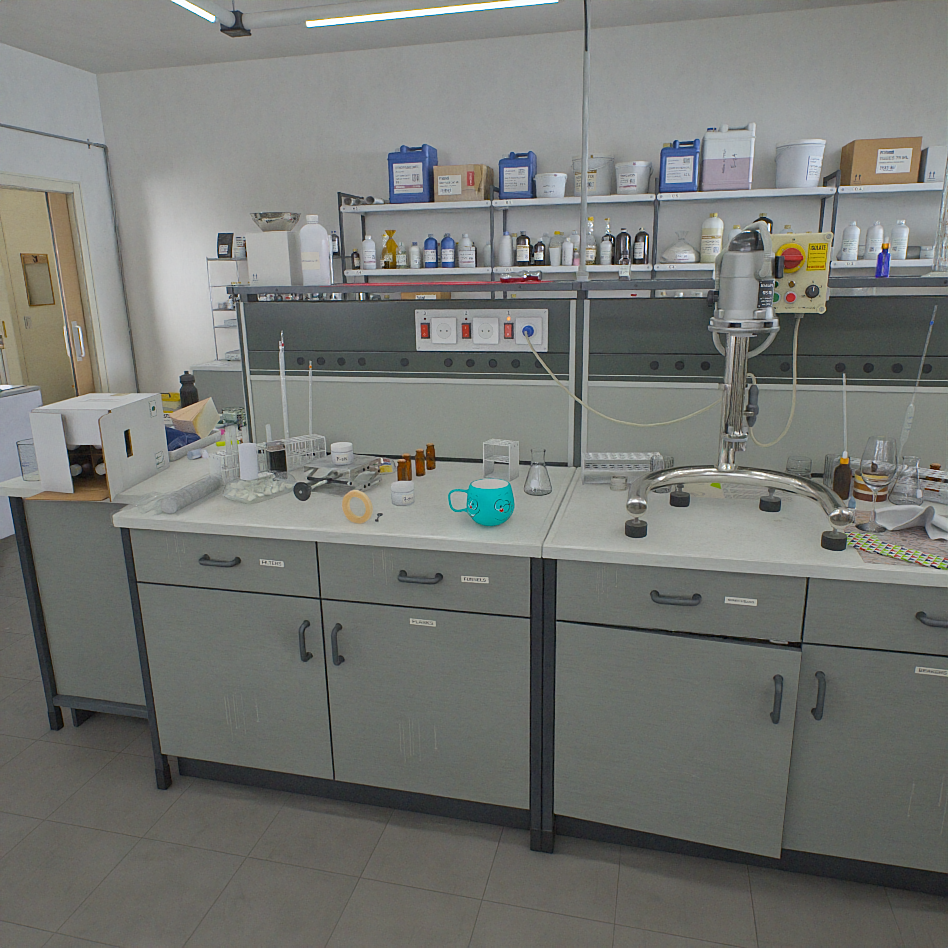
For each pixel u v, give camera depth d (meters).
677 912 1.888
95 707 2.615
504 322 2.456
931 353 2.190
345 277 5.340
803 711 1.806
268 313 2.652
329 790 2.302
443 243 5.152
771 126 4.865
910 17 4.545
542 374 2.475
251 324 2.678
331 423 2.706
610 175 4.947
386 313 2.549
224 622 2.147
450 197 5.106
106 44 5.108
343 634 2.062
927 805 1.793
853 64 4.674
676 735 1.879
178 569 2.138
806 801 1.864
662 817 1.949
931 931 1.822
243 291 2.547
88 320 5.927
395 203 5.234
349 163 5.572
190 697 2.248
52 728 2.688
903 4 4.537
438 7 3.176
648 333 2.364
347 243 5.731
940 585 1.629
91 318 5.925
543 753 2.008
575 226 5.308
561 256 5.167
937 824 1.799
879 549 1.746
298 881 2.006
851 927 1.837
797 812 1.877
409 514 2.078
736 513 2.036
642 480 1.964
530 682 1.969
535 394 2.502
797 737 1.827
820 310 1.893
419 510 2.110
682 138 5.006
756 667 1.772
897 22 4.567
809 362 2.274
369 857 2.083
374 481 2.341
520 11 4.600
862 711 1.772
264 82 5.568
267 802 2.306
